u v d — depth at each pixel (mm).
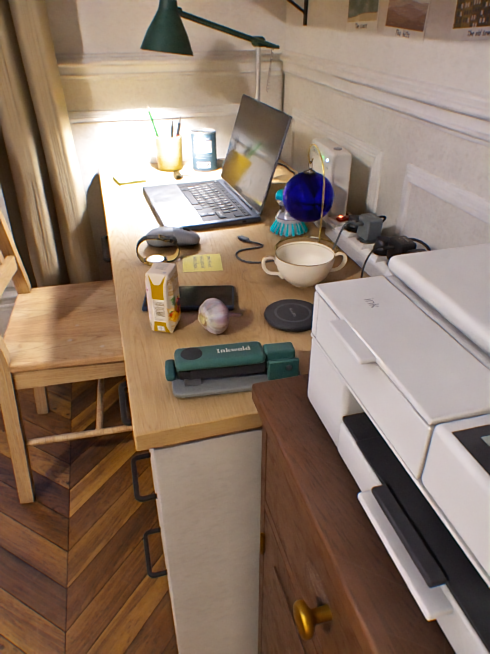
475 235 858
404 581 392
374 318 436
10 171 1457
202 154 1499
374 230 958
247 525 761
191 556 763
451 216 911
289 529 568
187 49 1250
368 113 1146
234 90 1588
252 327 798
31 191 1452
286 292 894
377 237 939
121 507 1410
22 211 1505
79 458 1561
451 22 855
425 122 946
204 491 698
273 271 964
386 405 385
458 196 880
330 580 455
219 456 670
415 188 1003
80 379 1261
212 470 681
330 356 478
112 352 1239
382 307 451
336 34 1240
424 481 349
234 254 1030
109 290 1510
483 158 824
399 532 362
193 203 1245
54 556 1290
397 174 1067
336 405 482
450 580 336
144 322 811
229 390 657
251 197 1214
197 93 1565
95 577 1243
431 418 332
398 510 377
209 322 750
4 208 1582
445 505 329
